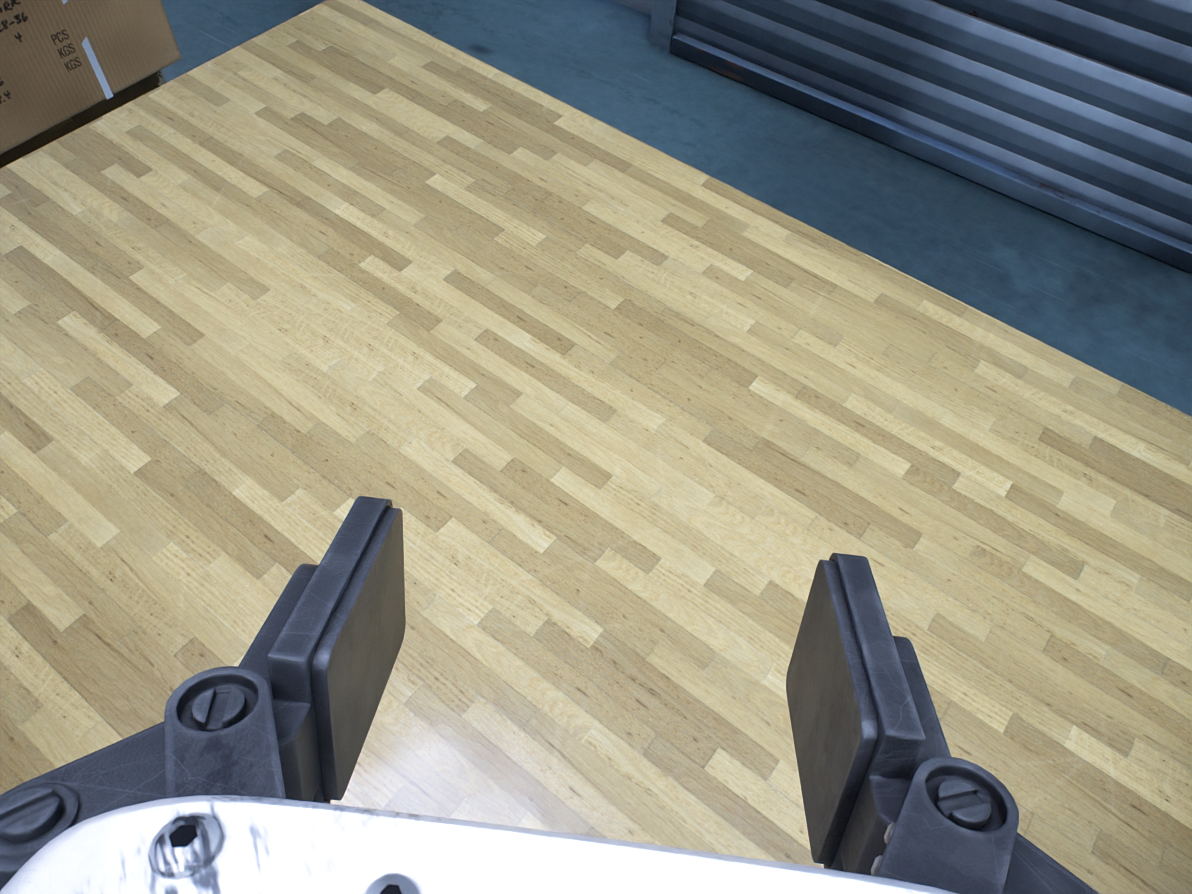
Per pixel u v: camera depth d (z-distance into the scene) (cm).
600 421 64.2
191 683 10.9
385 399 64.5
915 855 9.7
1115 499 62.1
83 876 7.3
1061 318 180.1
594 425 63.9
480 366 66.7
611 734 51.1
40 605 54.2
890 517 60.4
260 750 10.1
